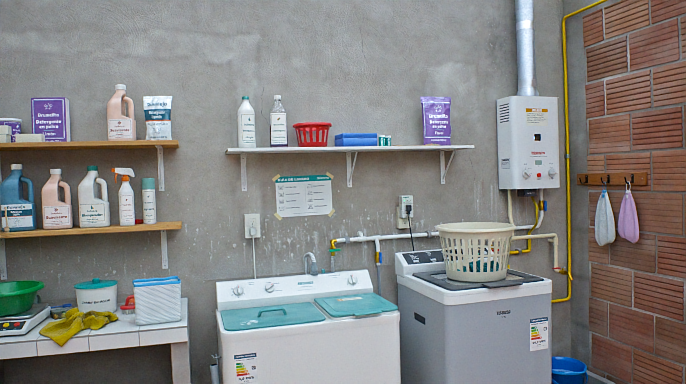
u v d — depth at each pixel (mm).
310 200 2644
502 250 2293
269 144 2579
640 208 2611
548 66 3067
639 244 2624
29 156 2258
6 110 2228
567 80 3097
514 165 2823
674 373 2432
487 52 2940
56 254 2299
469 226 2601
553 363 3004
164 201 2437
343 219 2702
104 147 2258
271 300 2395
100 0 2332
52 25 2274
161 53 2418
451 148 2674
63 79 2294
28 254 2264
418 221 2829
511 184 2843
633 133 2634
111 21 2349
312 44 2634
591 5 2828
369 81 2730
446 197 2878
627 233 2619
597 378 2835
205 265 2499
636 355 2658
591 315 2972
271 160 2584
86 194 2187
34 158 2265
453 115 2881
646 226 2578
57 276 2303
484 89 2938
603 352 2886
